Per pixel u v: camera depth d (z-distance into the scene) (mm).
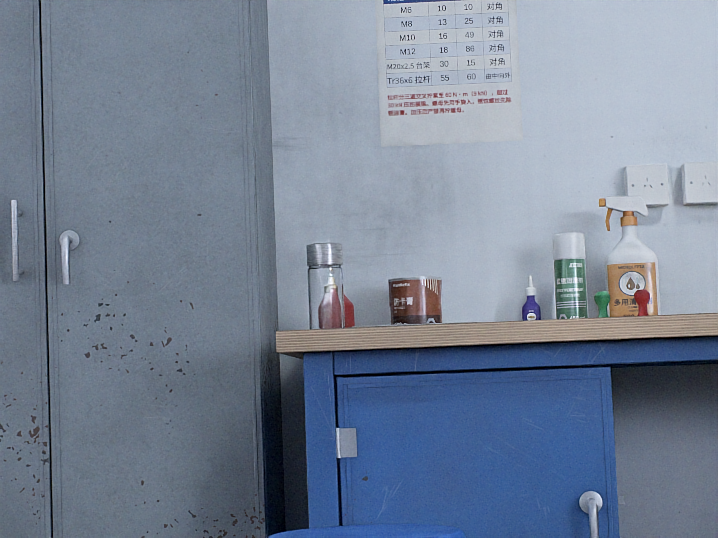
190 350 2955
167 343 2958
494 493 2618
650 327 2585
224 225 2971
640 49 3350
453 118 3353
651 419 3287
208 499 2931
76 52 3010
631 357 2627
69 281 2938
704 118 3333
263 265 3064
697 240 3313
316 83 3373
